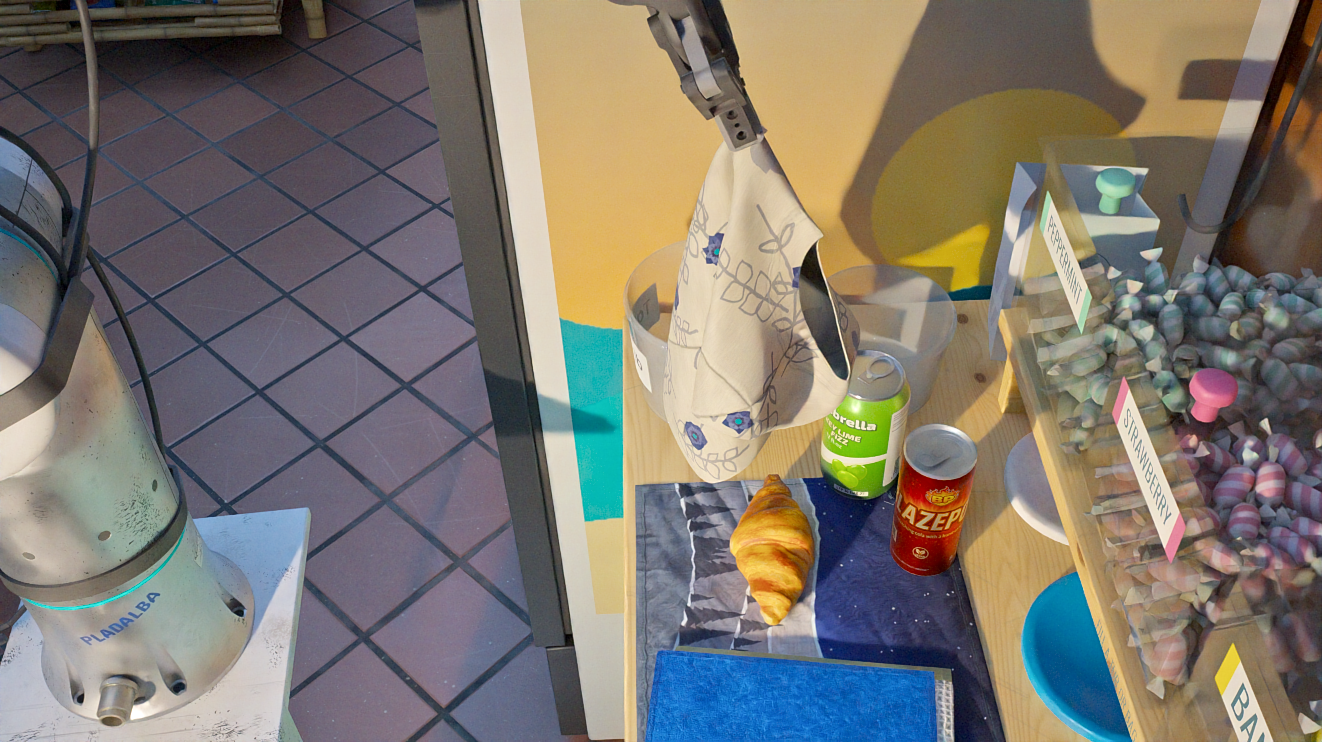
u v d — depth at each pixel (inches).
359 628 80.42
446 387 95.64
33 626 38.75
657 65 41.23
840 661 36.46
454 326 100.55
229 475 90.06
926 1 39.84
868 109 42.60
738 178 29.39
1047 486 40.65
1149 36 40.90
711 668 36.23
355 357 98.39
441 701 76.34
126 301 104.24
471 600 81.56
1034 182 43.01
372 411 94.15
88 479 30.96
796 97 42.21
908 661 36.51
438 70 41.38
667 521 40.53
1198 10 40.28
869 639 37.09
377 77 127.97
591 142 43.28
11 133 27.82
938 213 45.78
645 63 41.17
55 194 30.33
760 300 30.93
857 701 35.32
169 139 121.26
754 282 30.63
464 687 76.97
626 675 36.60
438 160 117.10
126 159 119.10
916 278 47.95
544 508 57.79
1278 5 40.25
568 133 43.00
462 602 81.47
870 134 43.31
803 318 32.07
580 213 45.40
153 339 100.76
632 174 44.26
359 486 88.87
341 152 118.62
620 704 69.14
